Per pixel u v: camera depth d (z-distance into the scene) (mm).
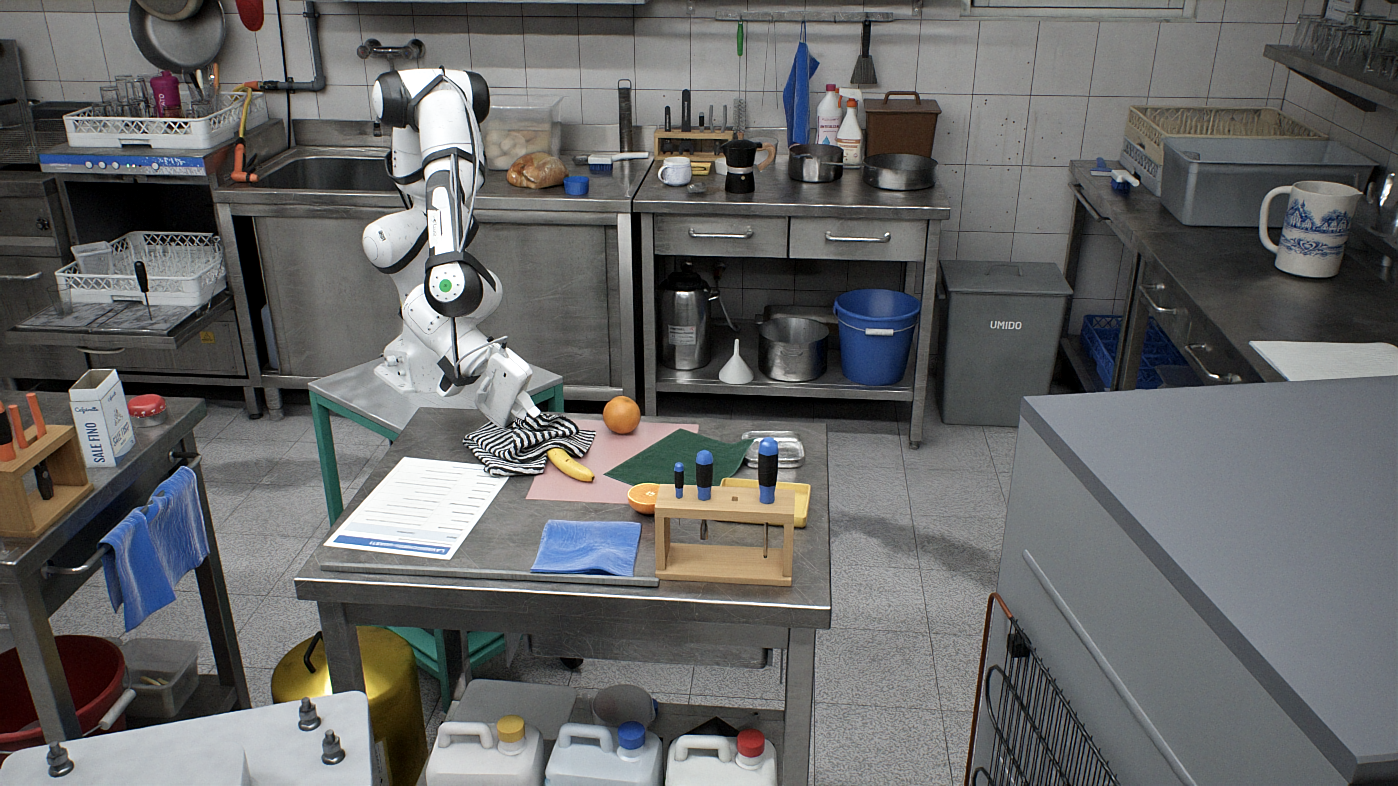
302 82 4224
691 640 1700
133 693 2135
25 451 1799
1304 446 1064
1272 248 2980
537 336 3885
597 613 1658
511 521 1832
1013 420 4062
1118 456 1046
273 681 2290
